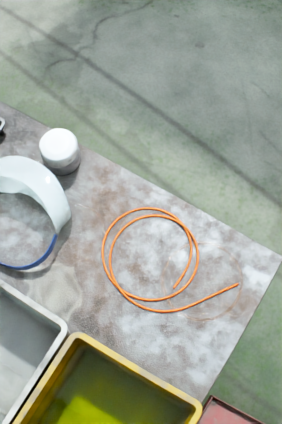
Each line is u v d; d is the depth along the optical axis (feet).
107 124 5.761
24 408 2.055
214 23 6.215
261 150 5.633
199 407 2.049
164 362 2.556
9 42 6.175
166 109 5.812
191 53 6.062
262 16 6.256
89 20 6.256
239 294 2.661
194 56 6.047
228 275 2.695
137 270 2.712
